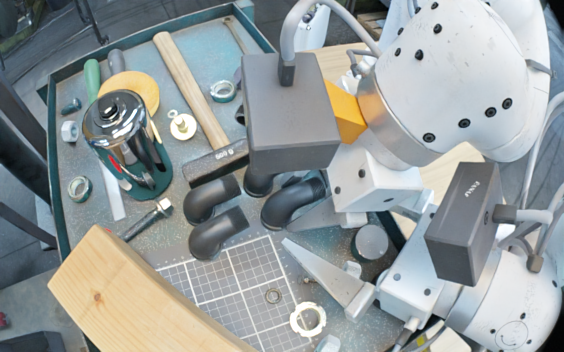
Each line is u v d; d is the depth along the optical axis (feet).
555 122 5.094
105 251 0.798
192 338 0.697
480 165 0.506
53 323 2.510
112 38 5.880
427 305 0.594
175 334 0.700
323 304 1.013
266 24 5.932
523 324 0.408
